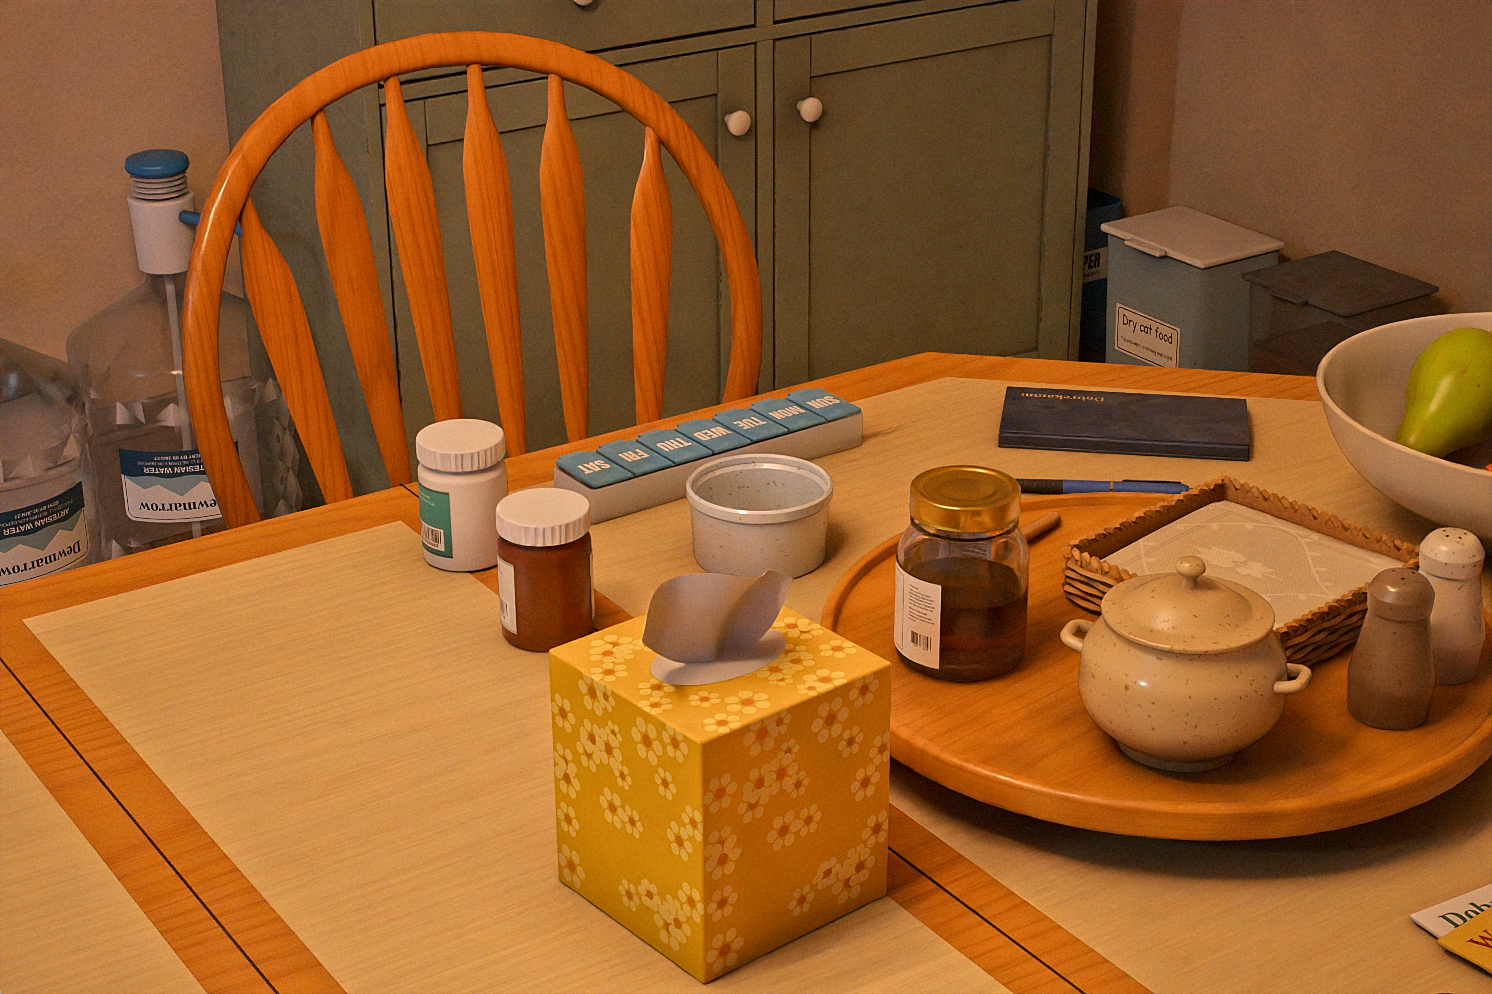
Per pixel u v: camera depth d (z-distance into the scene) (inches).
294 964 43.87
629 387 122.41
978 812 48.38
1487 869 46.37
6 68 117.13
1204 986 43.01
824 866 44.25
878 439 65.87
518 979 43.36
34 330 122.41
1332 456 64.57
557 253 79.79
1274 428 66.36
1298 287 123.79
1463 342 60.90
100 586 58.04
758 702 42.38
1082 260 136.64
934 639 49.85
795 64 121.03
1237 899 45.50
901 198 128.12
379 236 111.27
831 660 43.77
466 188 78.31
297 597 57.37
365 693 53.06
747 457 60.03
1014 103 130.26
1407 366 63.11
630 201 118.64
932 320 132.25
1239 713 45.66
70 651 54.96
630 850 43.87
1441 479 55.08
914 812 48.40
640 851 43.61
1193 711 45.49
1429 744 47.81
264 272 74.30
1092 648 46.88
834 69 122.49
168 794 49.29
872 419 67.17
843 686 43.03
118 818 48.47
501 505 54.41
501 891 45.94
